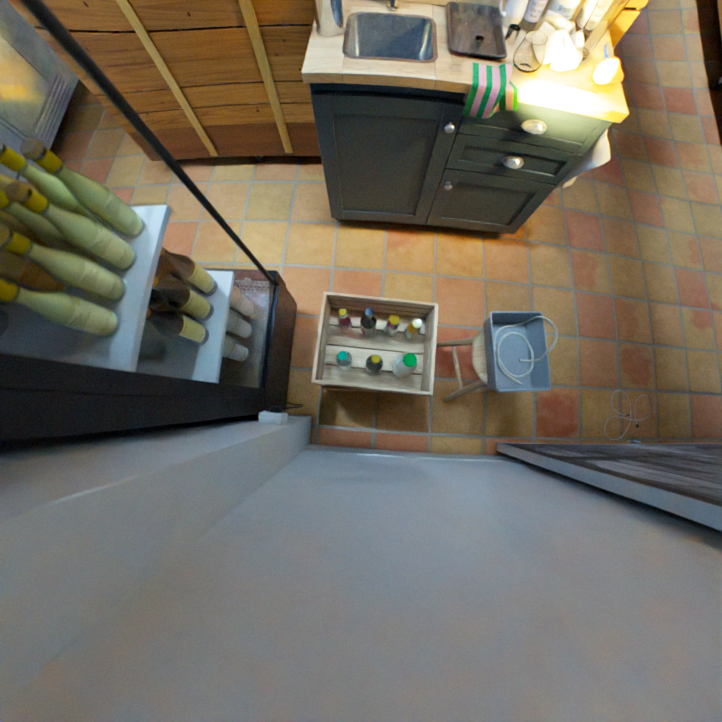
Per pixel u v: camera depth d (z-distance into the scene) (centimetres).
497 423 145.3
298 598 31.6
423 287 157.4
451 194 127.4
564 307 155.3
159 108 126.3
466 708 18.3
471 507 67.8
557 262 159.8
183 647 21.8
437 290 157.0
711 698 20.0
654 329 152.9
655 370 149.0
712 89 186.3
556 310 155.0
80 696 17.1
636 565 37.4
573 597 31.4
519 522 58.0
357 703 18.6
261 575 35.4
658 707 18.9
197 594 29.5
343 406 147.3
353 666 22.2
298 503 64.3
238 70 109.5
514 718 17.6
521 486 87.0
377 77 74.8
